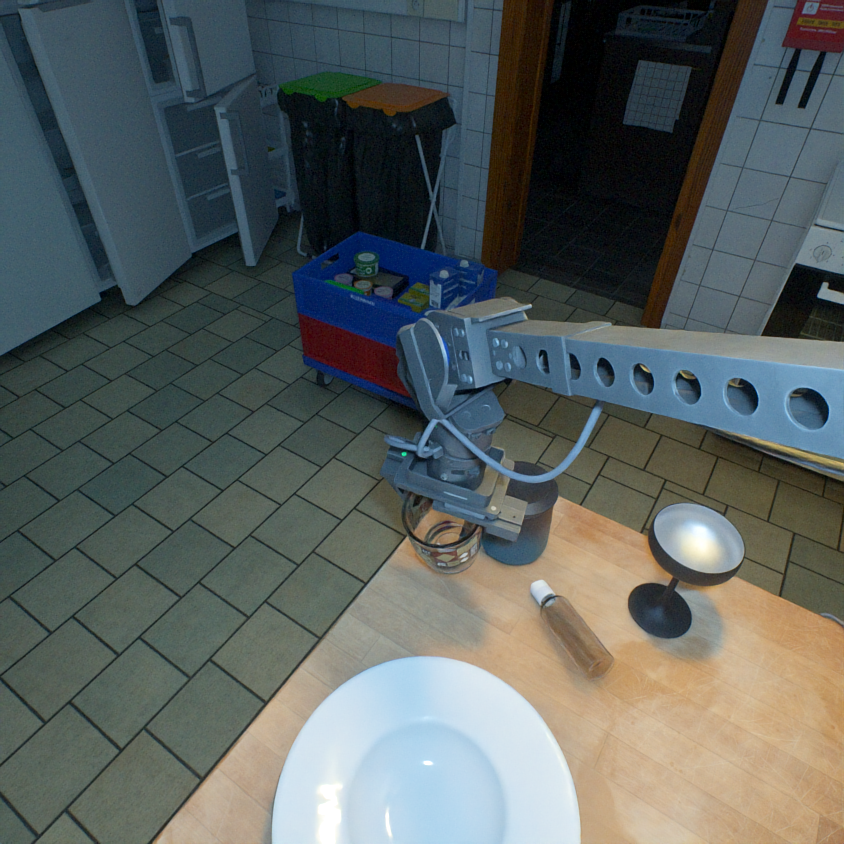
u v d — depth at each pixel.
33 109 2.318
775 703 0.642
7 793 1.320
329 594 1.702
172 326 2.716
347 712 0.584
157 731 1.421
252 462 2.086
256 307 2.848
